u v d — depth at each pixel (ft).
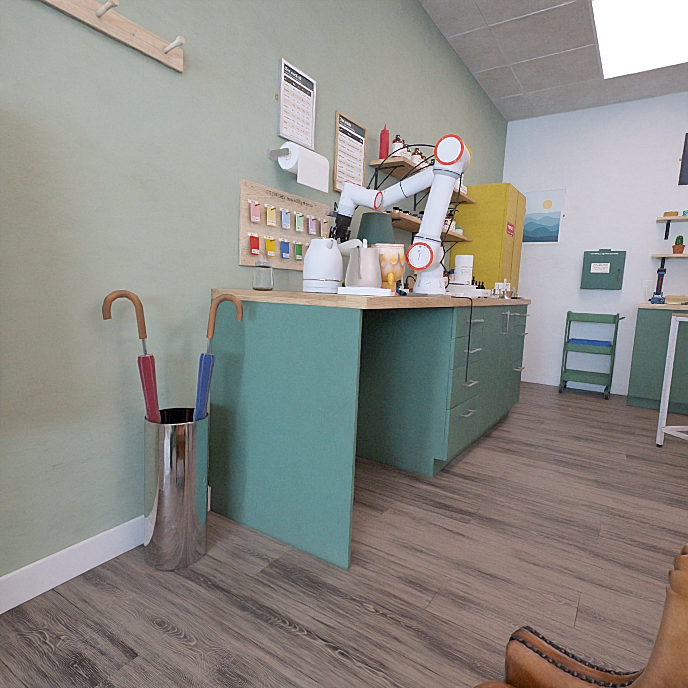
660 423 9.637
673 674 1.693
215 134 5.646
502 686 2.156
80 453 4.647
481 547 5.535
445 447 7.374
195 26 5.279
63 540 4.603
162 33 4.951
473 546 5.548
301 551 5.277
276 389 5.327
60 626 4.052
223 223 5.882
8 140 3.894
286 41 6.528
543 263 15.827
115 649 3.820
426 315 7.377
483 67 12.386
